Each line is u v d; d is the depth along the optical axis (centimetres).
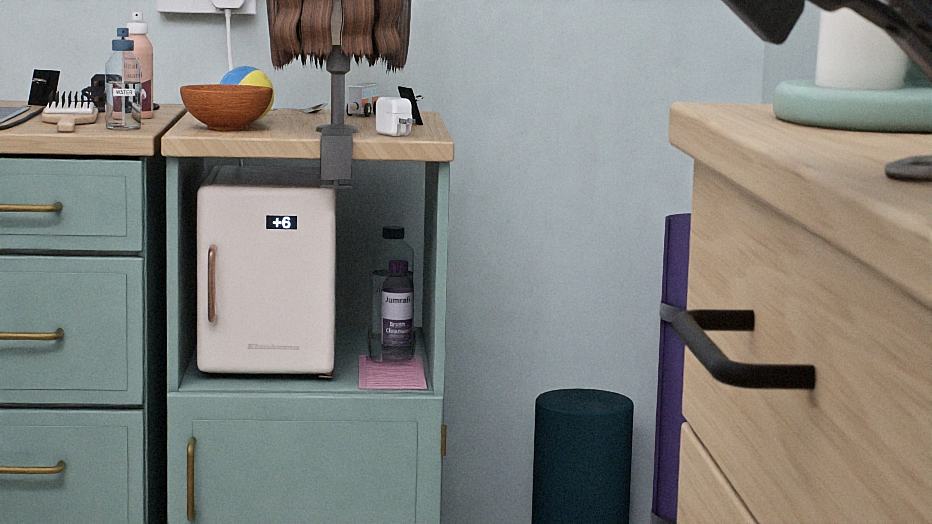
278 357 236.3
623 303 282.3
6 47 269.7
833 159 71.3
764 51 276.8
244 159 274.8
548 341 282.6
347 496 234.6
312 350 236.5
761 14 68.5
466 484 285.8
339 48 233.4
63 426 230.8
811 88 85.0
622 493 271.5
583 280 281.3
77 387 230.0
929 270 53.3
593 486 268.4
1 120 236.2
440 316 233.4
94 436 231.2
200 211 232.6
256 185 235.4
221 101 229.1
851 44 85.2
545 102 276.2
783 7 69.1
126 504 233.0
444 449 234.0
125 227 226.9
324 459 233.6
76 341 229.0
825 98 83.7
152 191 235.4
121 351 229.6
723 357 72.1
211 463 232.7
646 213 280.1
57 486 232.1
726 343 87.6
